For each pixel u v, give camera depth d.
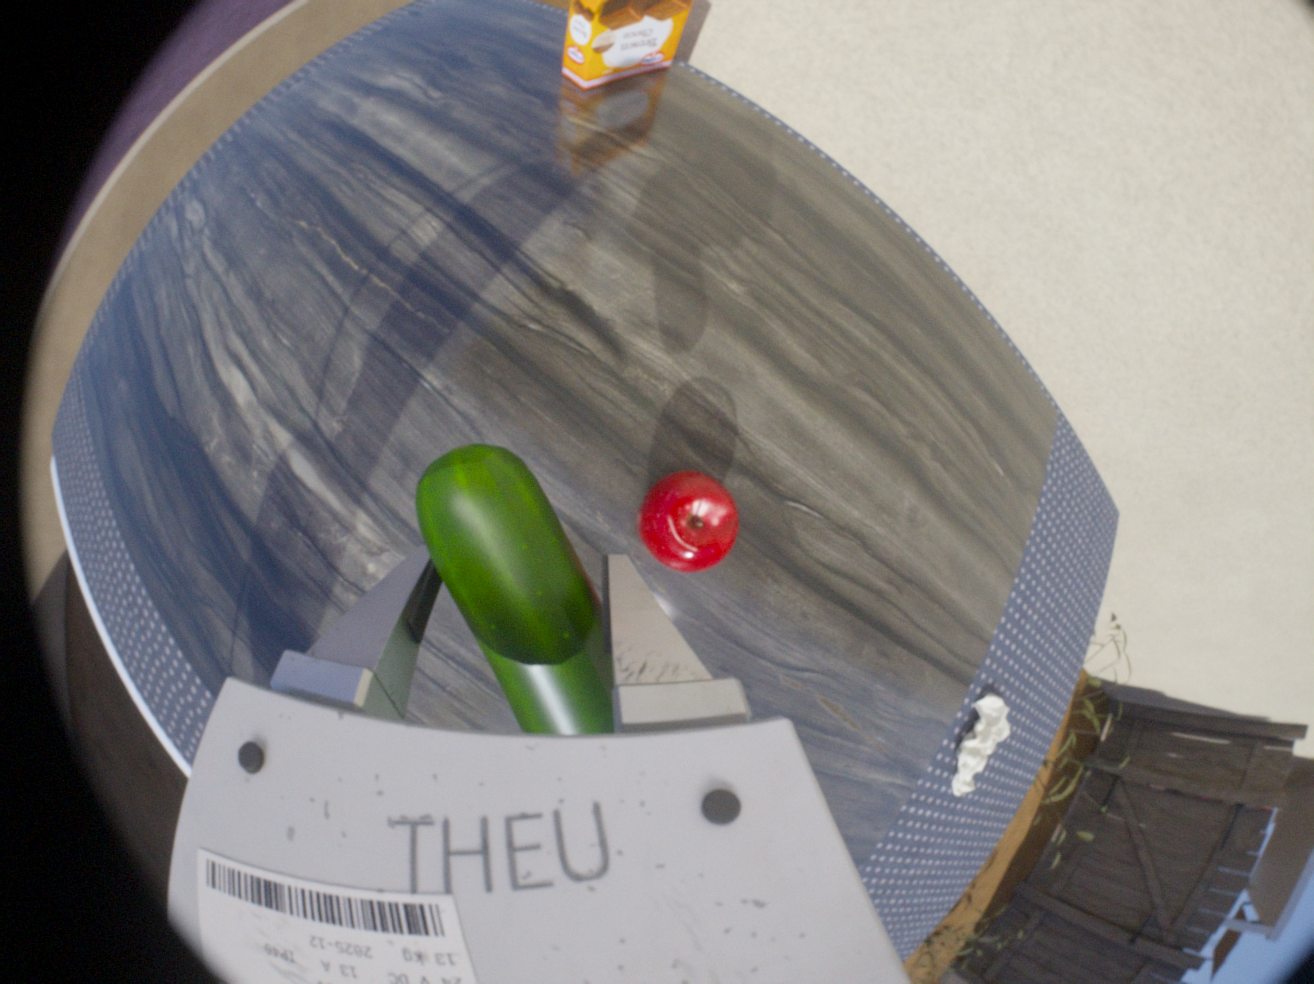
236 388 0.192
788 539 0.396
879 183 0.585
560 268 0.342
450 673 0.268
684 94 0.419
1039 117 0.335
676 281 0.384
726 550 0.293
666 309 0.377
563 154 0.351
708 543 0.281
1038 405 0.598
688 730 0.064
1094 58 0.210
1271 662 0.669
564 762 0.052
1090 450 0.777
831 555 0.412
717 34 0.433
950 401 0.506
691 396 0.377
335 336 0.249
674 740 0.061
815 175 0.477
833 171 0.491
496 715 0.277
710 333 0.391
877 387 0.460
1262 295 0.258
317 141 0.215
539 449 0.322
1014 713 0.510
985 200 0.503
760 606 0.378
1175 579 0.859
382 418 0.268
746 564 0.378
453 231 0.302
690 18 0.413
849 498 0.427
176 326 0.132
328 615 0.227
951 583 0.471
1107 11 0.140
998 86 0.331
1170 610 0.978
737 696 0.082
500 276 0.319
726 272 0.406
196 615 0.141
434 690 0.259
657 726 0.072
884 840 0.401
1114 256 0.429
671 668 0.089
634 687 0.078
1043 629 0.550
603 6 0.245
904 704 0.428
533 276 0.332
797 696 0.380
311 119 0.202
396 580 0.087
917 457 0.470
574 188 0.353
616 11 0.263
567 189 0.350
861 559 0.425
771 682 0.373
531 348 0.327
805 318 0.435
